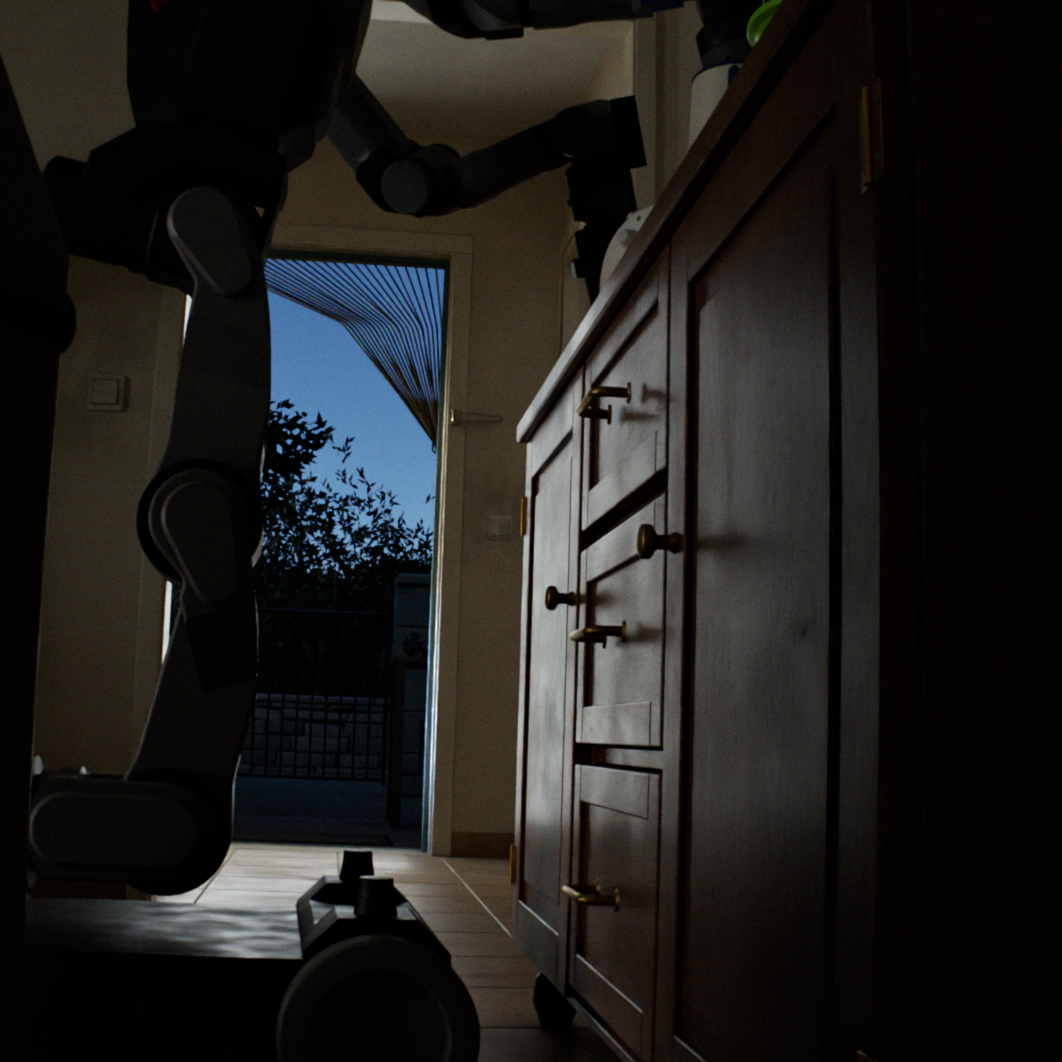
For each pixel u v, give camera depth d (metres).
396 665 6.332
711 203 1.126
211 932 1.622
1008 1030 0.709
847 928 0.750
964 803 0.722
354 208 5.156
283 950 1.517
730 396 1.060
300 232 5.107
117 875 1.577
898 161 0.769
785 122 0.935
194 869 1.591
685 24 3.382
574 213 1.989
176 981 1.442
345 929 1.476
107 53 3.274
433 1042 1.424
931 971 0.708
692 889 1.092
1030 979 0.714
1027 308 0.765
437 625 4.986
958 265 0.763
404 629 9.559
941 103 0.776
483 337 5.147
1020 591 0.742
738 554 1.019
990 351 0.758
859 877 0.739
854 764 0.758
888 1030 0.703
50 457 0.769
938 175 0.769
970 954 0.712
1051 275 0.769
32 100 3.236
